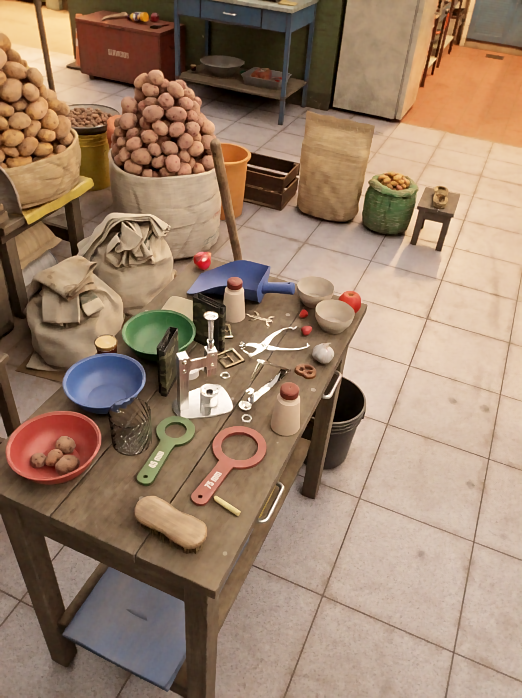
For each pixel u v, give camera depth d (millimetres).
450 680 1666
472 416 2479
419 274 3311
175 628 1453
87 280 2385
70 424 1190
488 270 3395
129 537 1043
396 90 5038
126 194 2983
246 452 1208
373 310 3015
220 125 4879
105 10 5599
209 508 1100
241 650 1691
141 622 1469
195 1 4680
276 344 1481
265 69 5077
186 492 1124
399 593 1855
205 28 5312
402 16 4708
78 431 1189
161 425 1238
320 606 1806
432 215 3421
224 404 1301
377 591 1856
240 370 1397
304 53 5135
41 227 2897
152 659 1401
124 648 1421
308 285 1647
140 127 2938
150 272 2765
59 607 1471
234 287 1480
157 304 1574
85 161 3688
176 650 1419
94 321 2483
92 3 5643
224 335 1419
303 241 3505
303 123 5049
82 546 1153
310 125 3517
